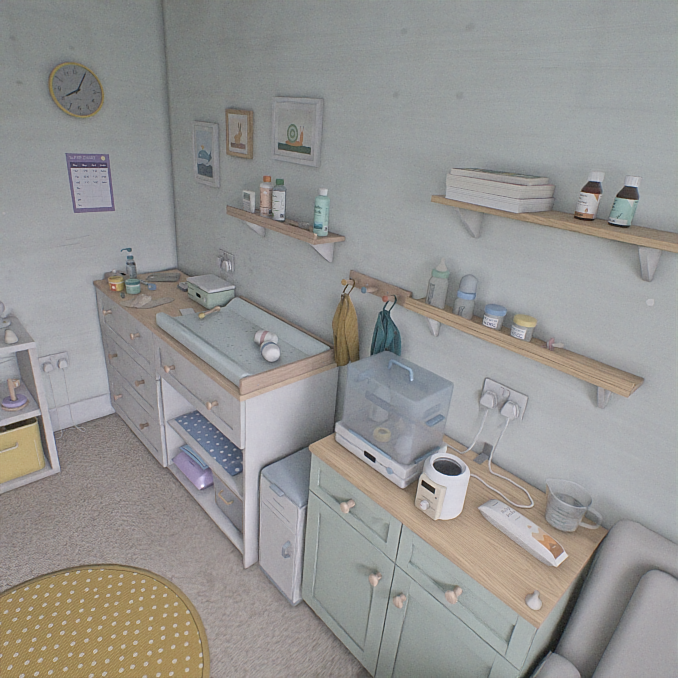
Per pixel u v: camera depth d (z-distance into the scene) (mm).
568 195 1241
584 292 1267
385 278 1769
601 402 1265
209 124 2356
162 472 2608
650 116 1077
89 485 2473
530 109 1261
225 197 2439
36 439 2427
